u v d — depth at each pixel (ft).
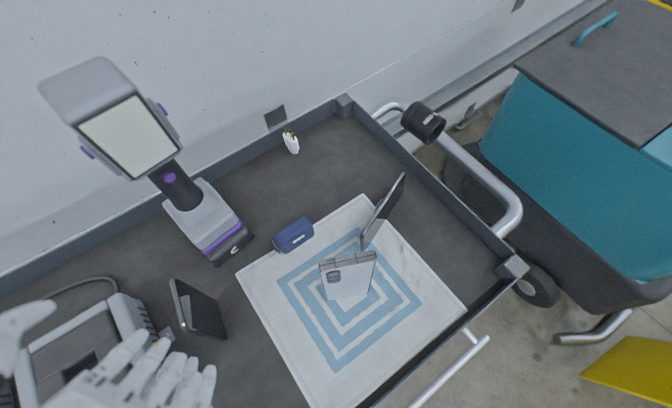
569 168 2.837
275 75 2.472
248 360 1.491
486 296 1.615
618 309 3.322
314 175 1.963
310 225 1.644
